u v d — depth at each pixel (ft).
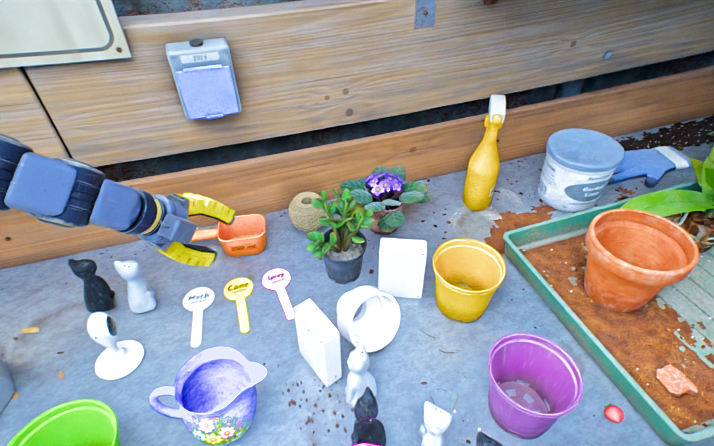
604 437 2.381
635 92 3.946
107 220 1.482
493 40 3.318
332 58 3.022
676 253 2.742
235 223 3.266
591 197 3.425
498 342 2.338
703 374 2.603
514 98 4.210
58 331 2.825
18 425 2.454
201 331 2.793
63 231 3.116
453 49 3.260
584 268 3.115
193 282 3.065
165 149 3.064
